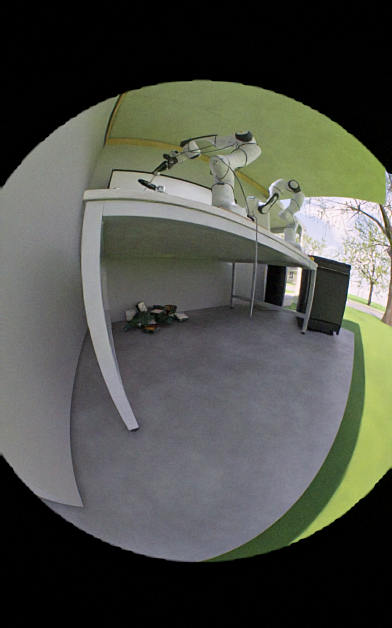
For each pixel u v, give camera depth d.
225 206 0.495
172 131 0.774
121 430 0.457
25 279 0.251
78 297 1.134
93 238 0.245
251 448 0.415
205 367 0.945
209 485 0.279
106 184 0.995
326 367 0.854
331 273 1.229
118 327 1.503
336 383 0.669
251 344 1.256
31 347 0.282
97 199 0.208
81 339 1.078
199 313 2.089
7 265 0.126
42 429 0.177
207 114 0.443
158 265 1.759
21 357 0.206
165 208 0.316
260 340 1.331
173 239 0.812
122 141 0.711
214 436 0.484
